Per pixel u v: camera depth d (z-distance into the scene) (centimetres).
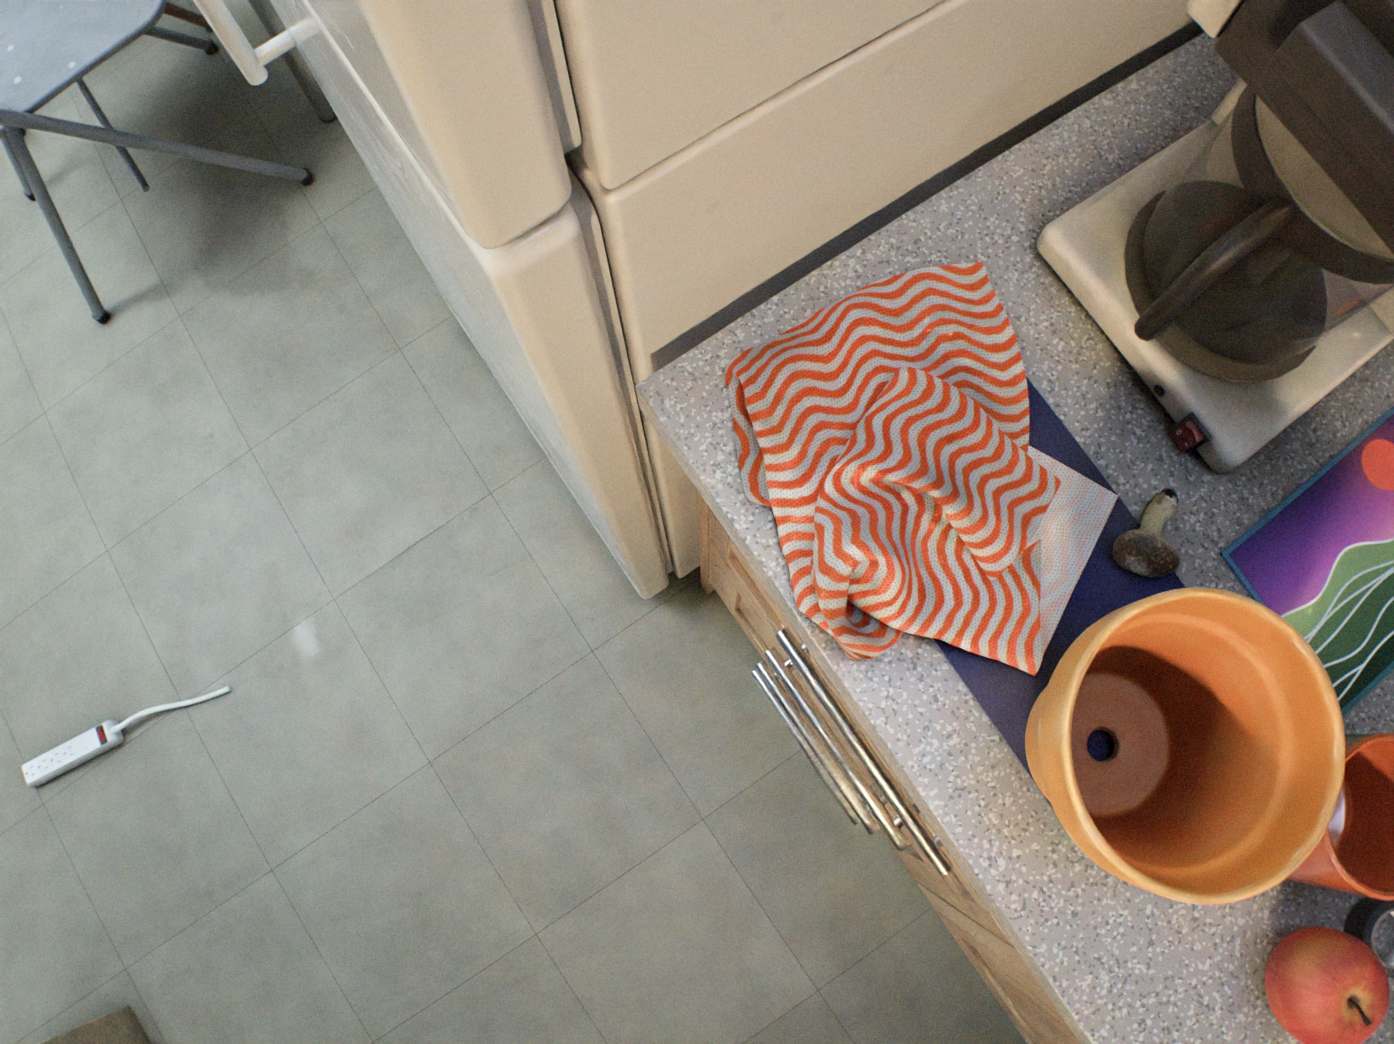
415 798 141.0
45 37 118.6
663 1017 134.0
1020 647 52.6
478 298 60.1
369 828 140.2
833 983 134.6
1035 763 48.8
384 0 25.3
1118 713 51.7
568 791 140.9
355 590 147.7
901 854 118.7
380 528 149.7
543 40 32.1
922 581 52.9
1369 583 54.1
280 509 150.7
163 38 159.4
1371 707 53.0
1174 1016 49.7
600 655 145.0
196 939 136.9
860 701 53.7
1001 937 84.4
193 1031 133.9
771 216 53.4
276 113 166.5
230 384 155.3
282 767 142.2
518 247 41.9
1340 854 50.0
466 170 34.2
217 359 156.4
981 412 55.2
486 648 145.5
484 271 42.8
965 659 53.8
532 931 136.8
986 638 52.3
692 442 57.0
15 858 139.5
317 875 138.8
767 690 103.2
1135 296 54.9
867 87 46.6
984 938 95.2
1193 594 41.3
